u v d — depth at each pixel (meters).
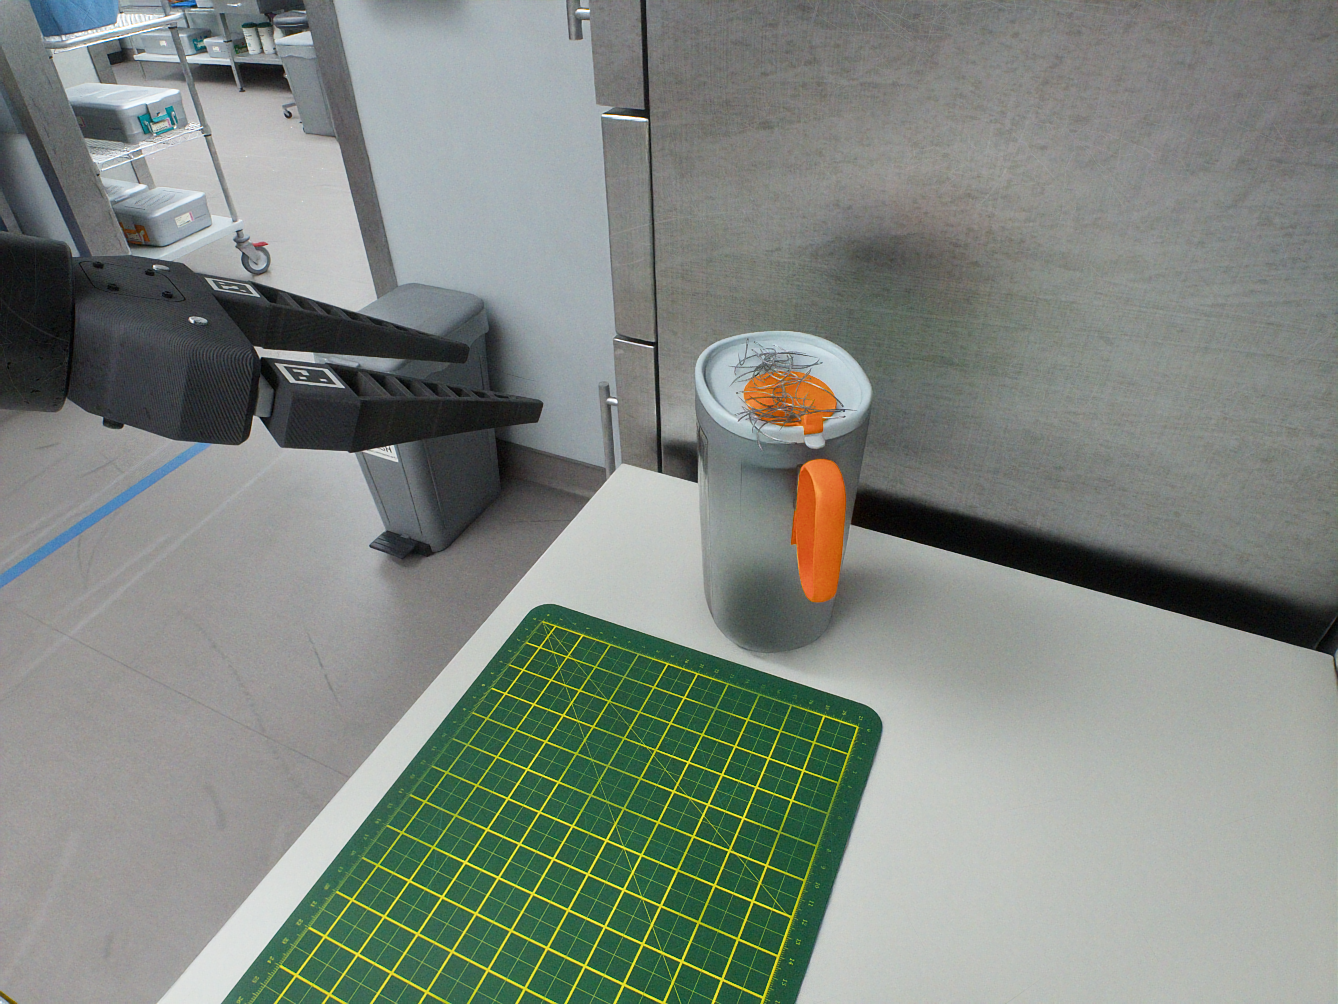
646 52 0.652
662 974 0.480
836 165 0.632
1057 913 0.502
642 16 0.632
